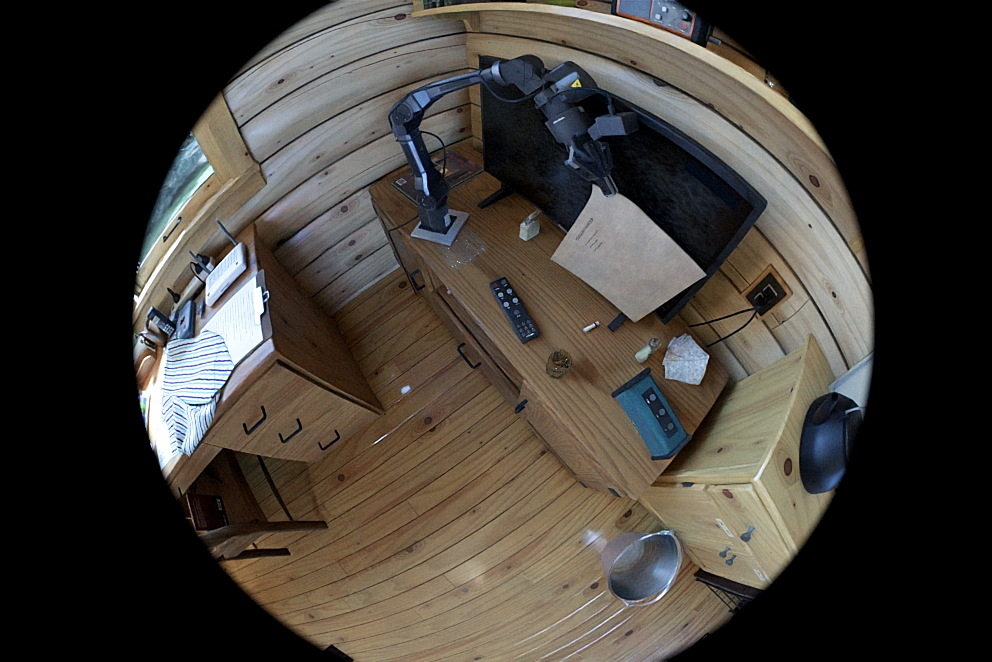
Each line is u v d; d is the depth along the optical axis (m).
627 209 0.480
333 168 0.821
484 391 1.219
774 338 0.537
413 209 0.907
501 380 0.938
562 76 0.336
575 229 0.587
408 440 1.127
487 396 1.210
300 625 0.580
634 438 0.616
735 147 0.363
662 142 0.374
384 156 0.922
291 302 0.798
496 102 0.614
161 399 0.399
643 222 0.482
